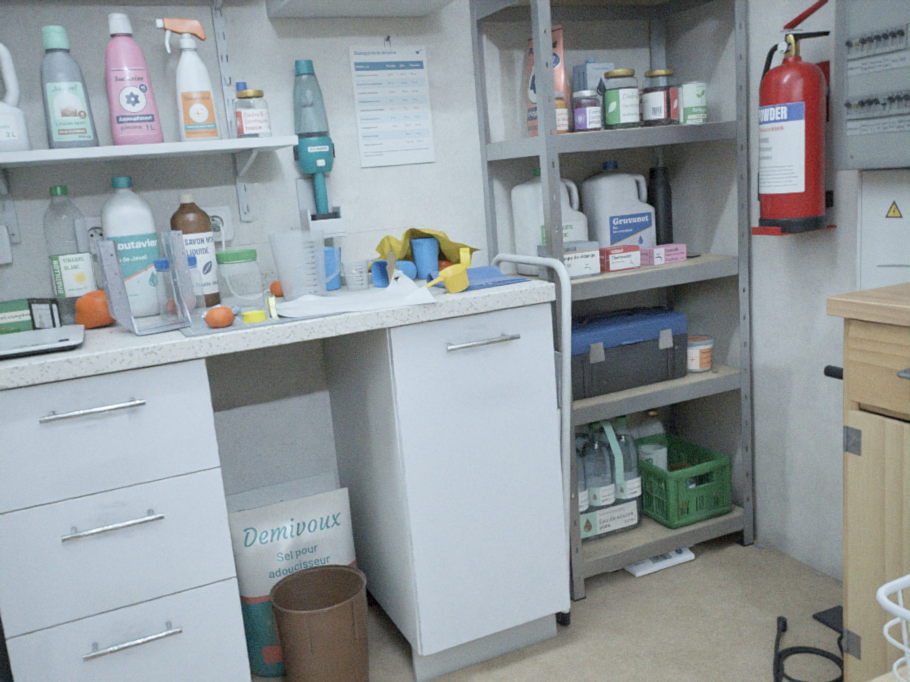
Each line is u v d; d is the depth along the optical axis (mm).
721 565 2348
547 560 1938
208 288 1903
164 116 1966
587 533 2319
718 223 2413
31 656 1504
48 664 1518
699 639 2004
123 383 1500
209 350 1533
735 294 2396
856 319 1513
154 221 1843
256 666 1986
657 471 2370
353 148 2162
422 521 1789
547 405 1877
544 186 2025
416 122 2216
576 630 2085
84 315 1712
